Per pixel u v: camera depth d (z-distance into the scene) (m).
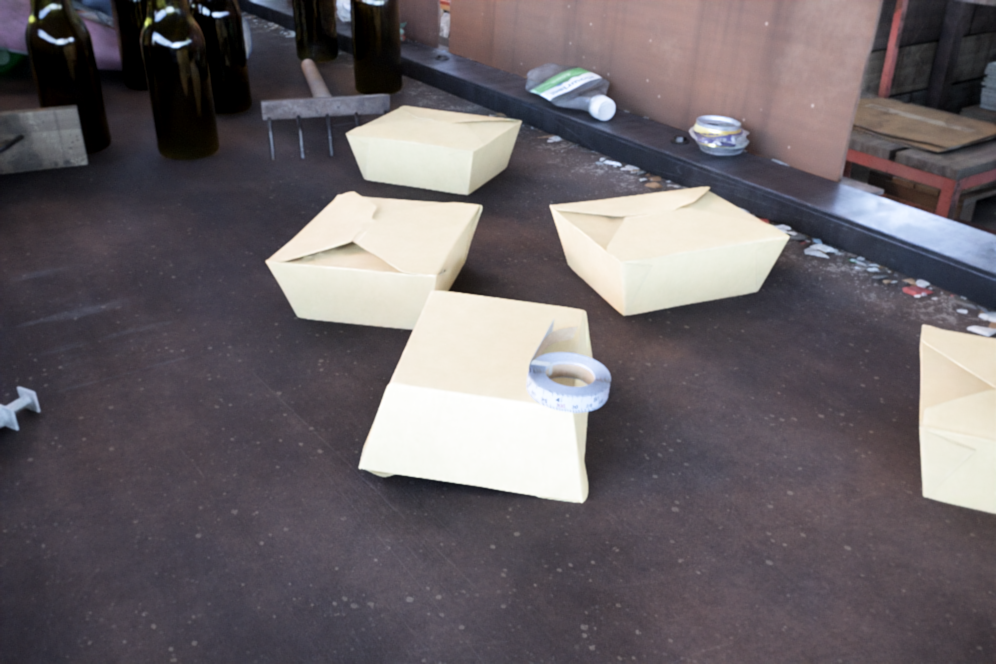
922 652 0.492
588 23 1.416
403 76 1.686
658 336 0.805
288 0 2.232
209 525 0.581
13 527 0.578
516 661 0.486
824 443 0.663
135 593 0.528
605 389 0.589
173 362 0.761
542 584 0.536
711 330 0.816
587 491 0.610
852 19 1.045
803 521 0.587
